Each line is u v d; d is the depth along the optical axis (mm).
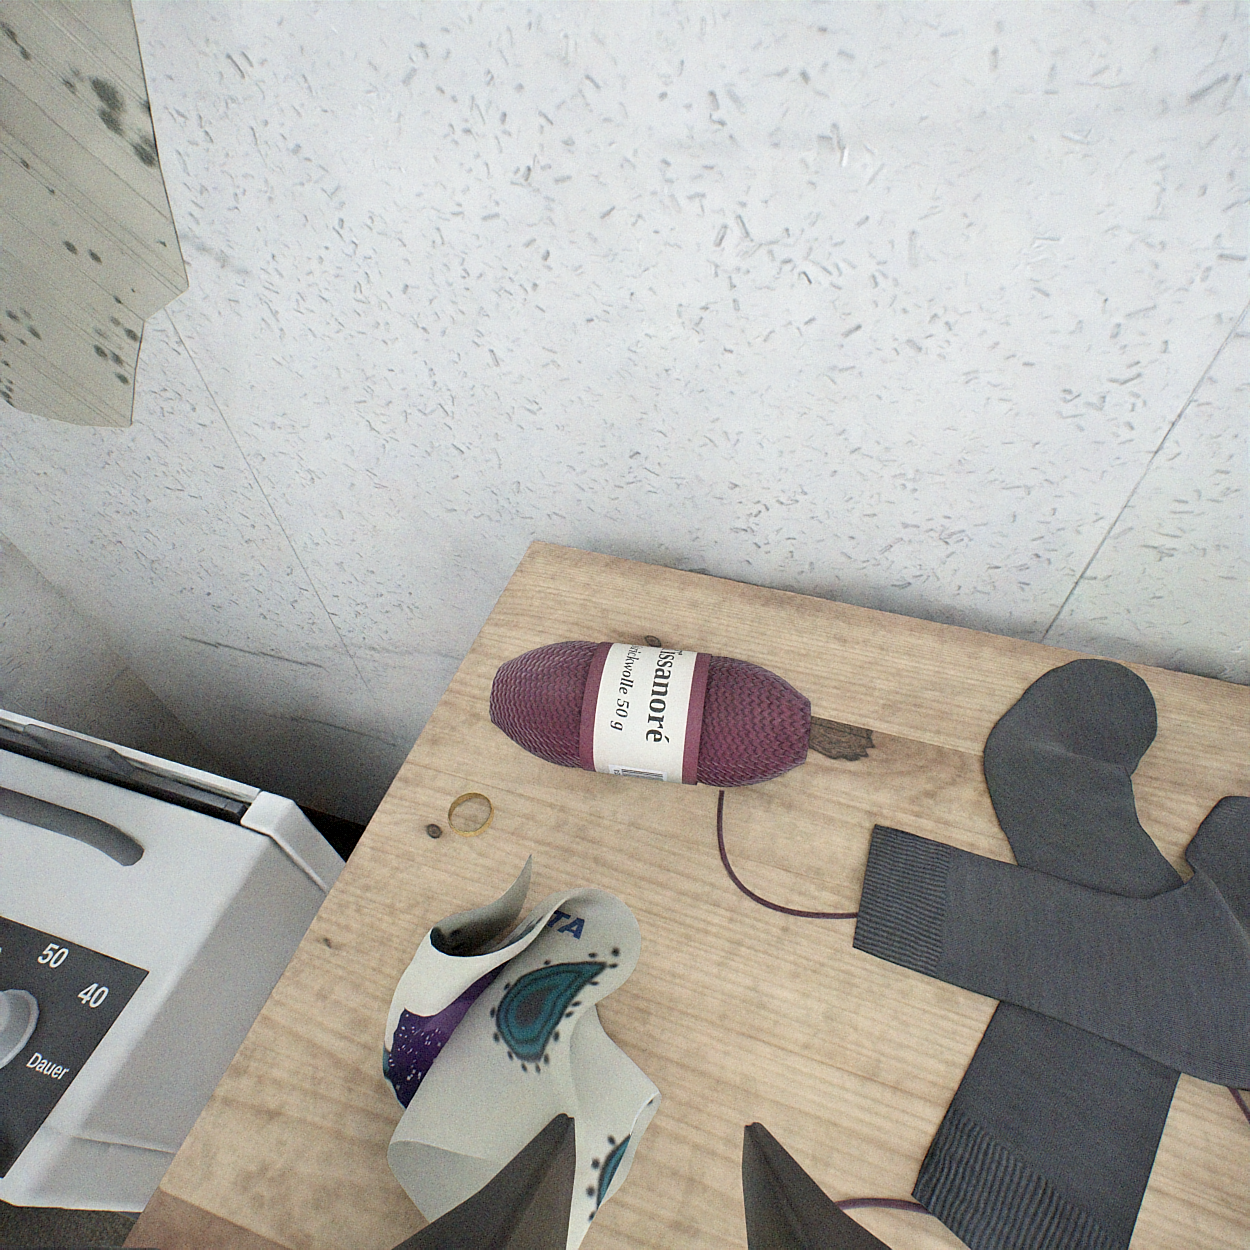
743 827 325
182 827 527
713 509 422
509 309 366
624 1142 226
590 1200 227
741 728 303
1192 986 272
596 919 279
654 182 301
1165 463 322
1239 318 274
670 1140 252
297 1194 246
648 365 365
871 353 326
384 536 537
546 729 314
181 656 818
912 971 284
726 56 262
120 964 466
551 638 397
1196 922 281
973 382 322
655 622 402
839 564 423
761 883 308
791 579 444
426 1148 242
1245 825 309
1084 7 227
